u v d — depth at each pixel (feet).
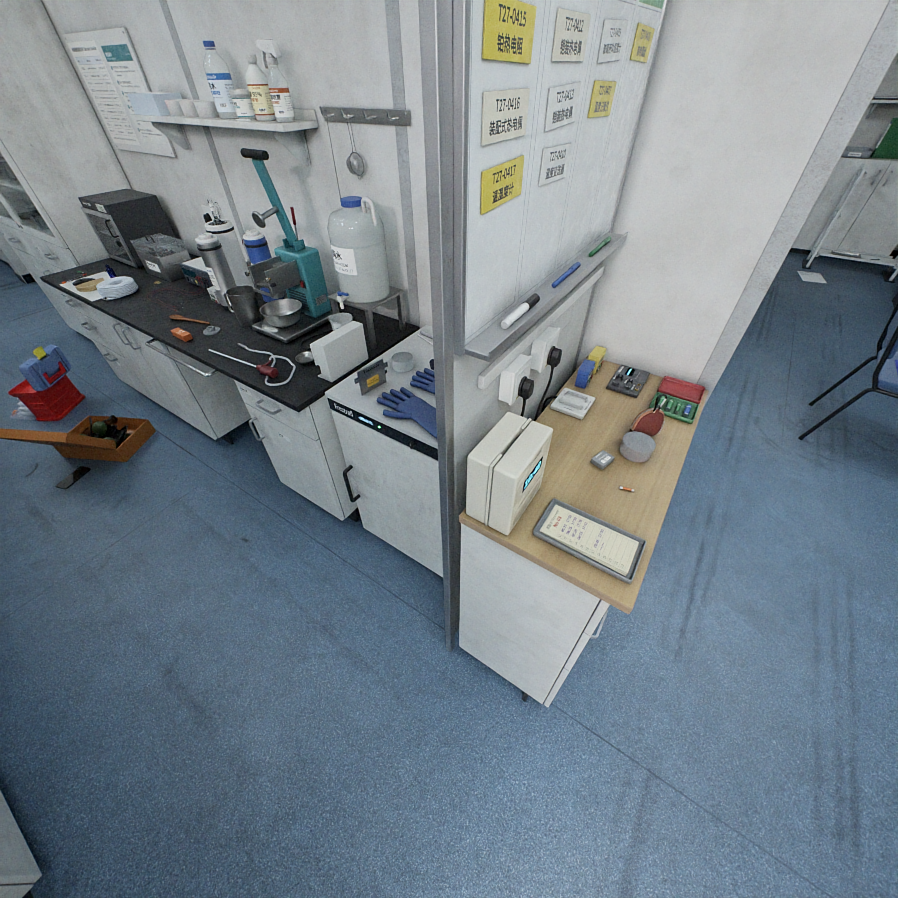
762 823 3.872
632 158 3.342
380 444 4.389
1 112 6.452
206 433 7.623
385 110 4.261
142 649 5.115
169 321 6.051
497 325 2.334
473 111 1.508
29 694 4.760
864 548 6.038
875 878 3.602
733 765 4.194
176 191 7.325
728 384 9.161
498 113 1.621
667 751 4.287
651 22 2.594
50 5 6.319
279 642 5.156
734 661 4.922
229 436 7.779
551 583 2.839
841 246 14.485
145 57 5.813
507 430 2.700
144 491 7.047
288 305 5.823
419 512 4.809
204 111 5.208
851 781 4.089
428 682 4.798
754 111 2.811
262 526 6.473
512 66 1.597
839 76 2.526
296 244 5.282
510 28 1.487
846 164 13.317
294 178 5.551
